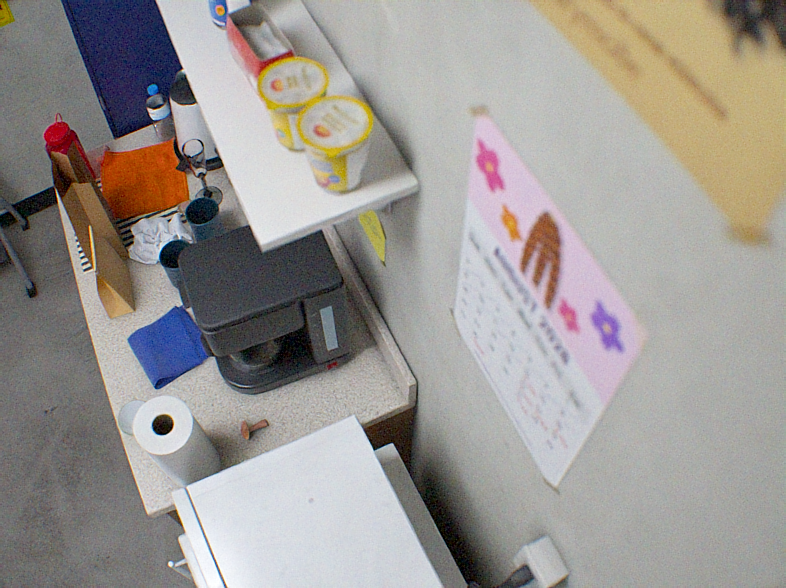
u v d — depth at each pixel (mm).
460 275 973
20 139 2572
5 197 2755
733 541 565
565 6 504
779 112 356
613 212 566
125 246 1728
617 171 537
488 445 1174
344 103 911
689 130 437
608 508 801
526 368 877
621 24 454
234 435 1506
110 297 1589
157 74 1824
